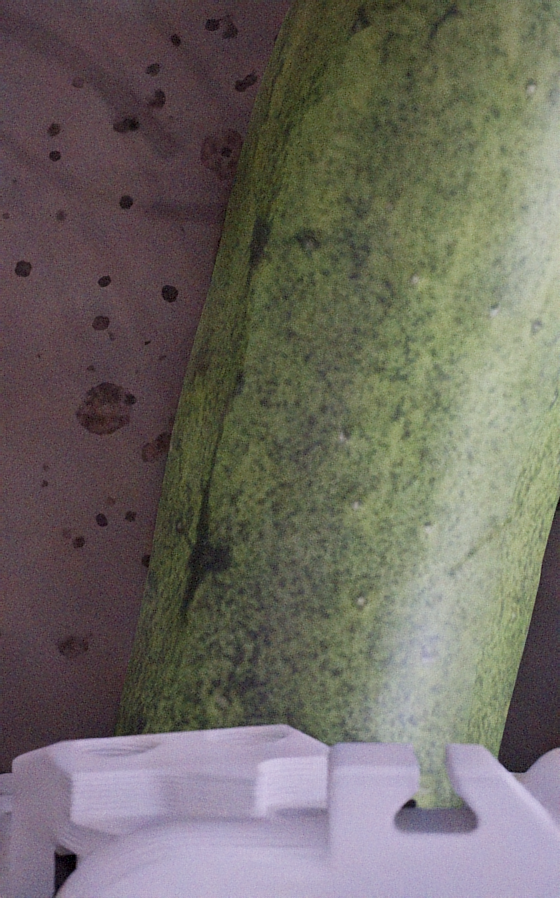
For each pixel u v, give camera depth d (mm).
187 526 199
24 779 143
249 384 196
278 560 191
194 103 242
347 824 115
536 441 200
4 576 230
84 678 227
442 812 120
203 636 192
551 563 230
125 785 129
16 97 242
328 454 191
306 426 193
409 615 191
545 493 204
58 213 239
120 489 232
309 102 200
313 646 188
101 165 240
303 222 196
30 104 241
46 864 145
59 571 230
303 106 200
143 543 231
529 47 194
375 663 189
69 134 241
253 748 136
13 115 241
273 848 116
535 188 195
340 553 190
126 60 243
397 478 191
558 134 195
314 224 196
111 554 230
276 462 193
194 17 244
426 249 192
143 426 233
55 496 232
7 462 232
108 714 227
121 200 239
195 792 129
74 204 239
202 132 241
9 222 238
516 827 115
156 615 200
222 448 196
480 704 197
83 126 241
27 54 243
